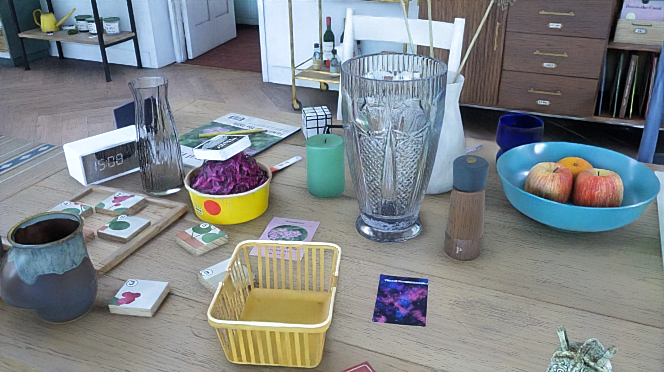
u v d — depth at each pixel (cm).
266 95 397.8
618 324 76.8
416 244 94.2
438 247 93.3
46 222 78.9
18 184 114.7
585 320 77.6
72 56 487.8
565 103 303.5
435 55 319.7
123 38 434.9
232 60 476.8
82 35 437.1
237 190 99.9
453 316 78.6
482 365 70.6
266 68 419.5
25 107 381.5
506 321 77.6
